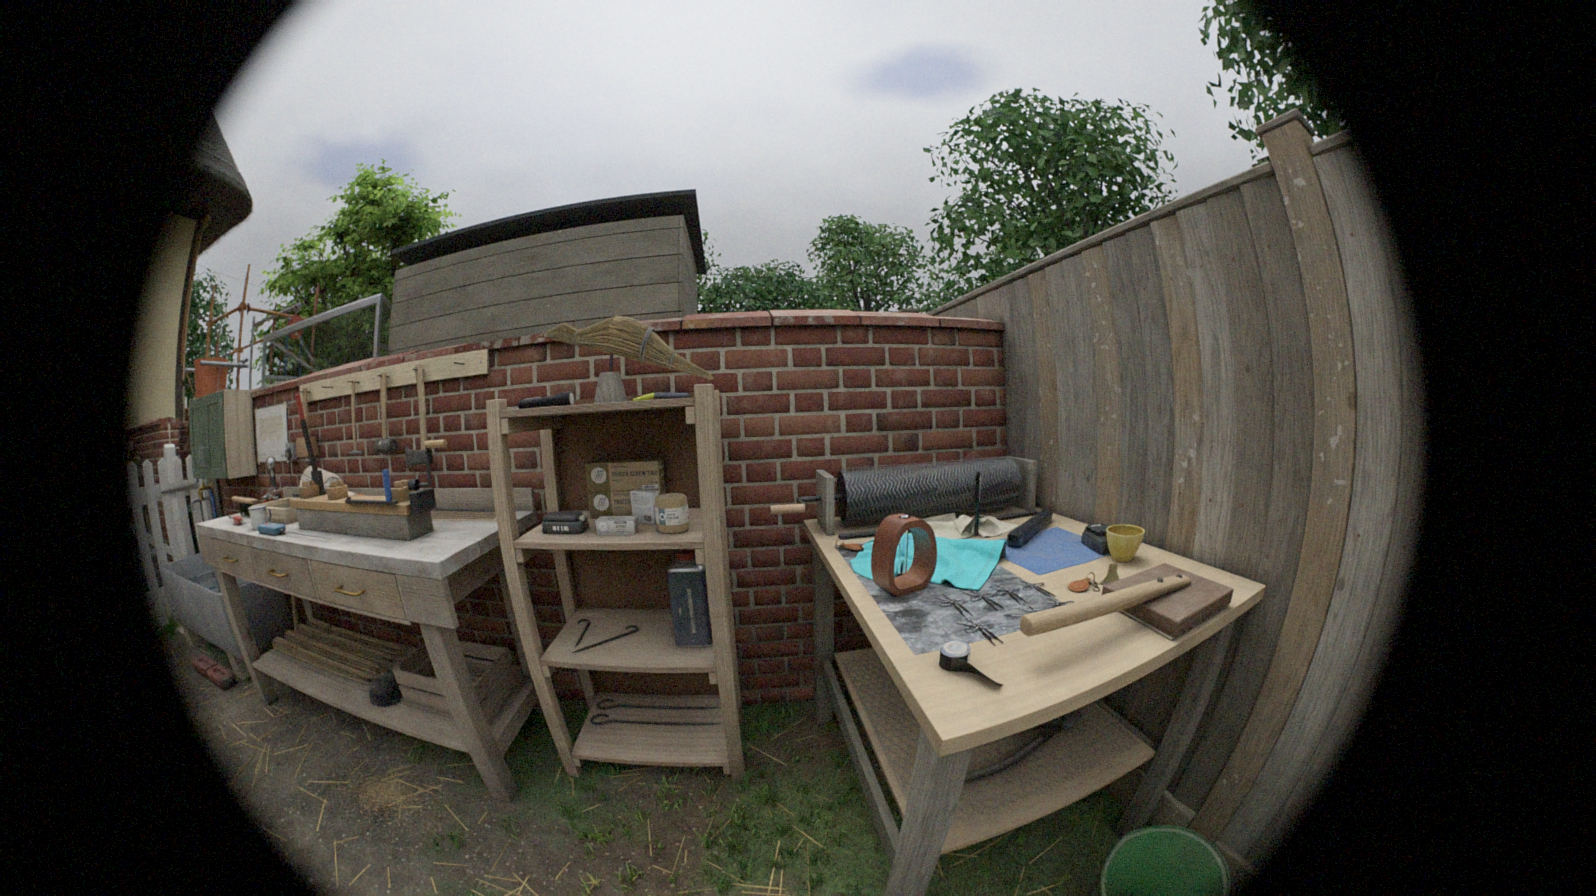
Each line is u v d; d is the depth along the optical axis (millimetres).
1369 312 229
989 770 725
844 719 1076
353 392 1307
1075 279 1112
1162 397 823
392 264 4343
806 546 1581
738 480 1544
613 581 1460
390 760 866
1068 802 574
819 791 1095
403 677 985
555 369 1465
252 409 1259
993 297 1619
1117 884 424
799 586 1589
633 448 1441
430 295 1592
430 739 859
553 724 1070
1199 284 643
